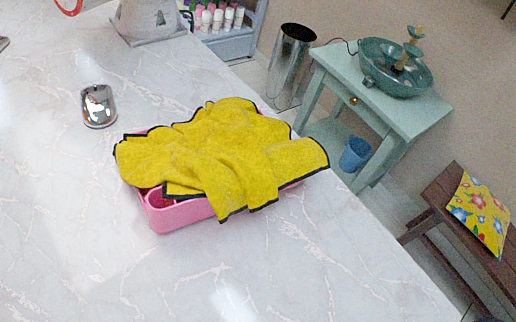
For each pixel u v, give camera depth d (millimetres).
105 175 427
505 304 1227
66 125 465
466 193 1055
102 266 351
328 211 465
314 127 1602
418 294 406
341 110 1645
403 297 400
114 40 623
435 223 1096
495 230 964
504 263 953
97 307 321
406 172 1523
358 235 449
